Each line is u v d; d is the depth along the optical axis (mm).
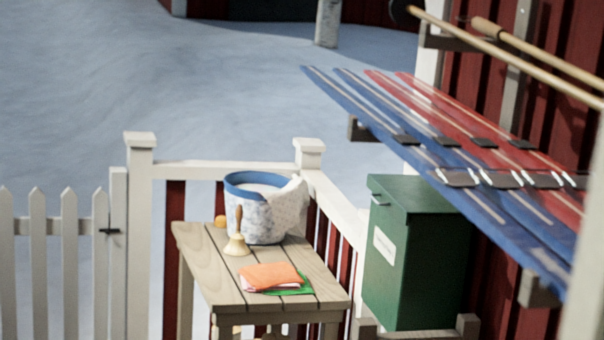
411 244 2495
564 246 1644
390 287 2601
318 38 8951
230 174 3461
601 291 811
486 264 2538
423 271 2540
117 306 3601
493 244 2514
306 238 3703
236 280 3156
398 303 2557
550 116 2238
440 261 2547
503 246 1643
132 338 3662
